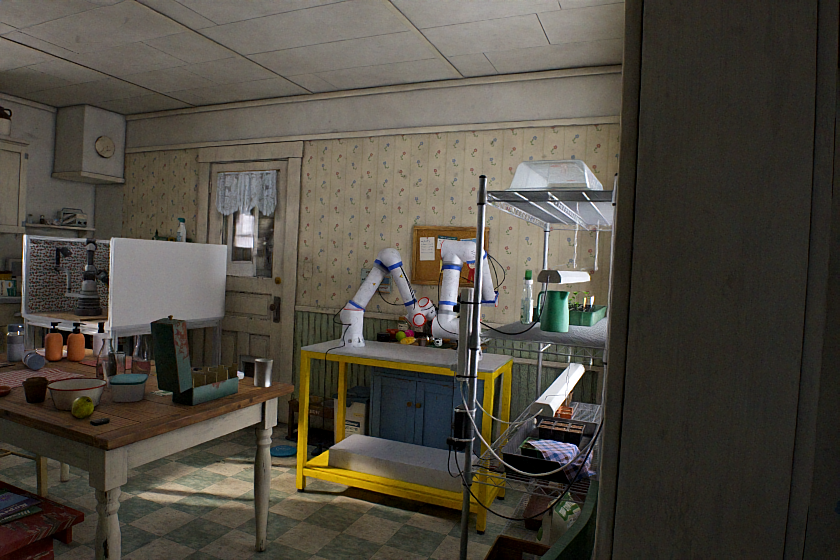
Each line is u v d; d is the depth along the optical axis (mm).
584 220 2605
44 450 1738
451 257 2899
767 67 508
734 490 522
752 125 514
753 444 515
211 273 4095
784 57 502
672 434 545
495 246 3536
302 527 2571
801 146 498
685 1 537
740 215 519
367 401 3464
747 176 517
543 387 3405
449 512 2812
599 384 3236
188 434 1909
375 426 3426
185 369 1887
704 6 530
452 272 2897
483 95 3565
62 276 4004
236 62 3488
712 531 529
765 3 508
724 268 525
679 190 542
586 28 2757
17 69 3718
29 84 4066
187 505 2723
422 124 3743
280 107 4235
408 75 3606
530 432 2216
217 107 4472
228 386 2103
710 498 530
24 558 1623
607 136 3250
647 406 555
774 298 508
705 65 531
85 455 1650
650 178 553
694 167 536
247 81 3870
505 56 3194
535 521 2309
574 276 2134
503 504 2936
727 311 524
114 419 1722
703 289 533
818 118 497
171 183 4718
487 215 3557
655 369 552
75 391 1764
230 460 3372
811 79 493
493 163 3539
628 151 567
